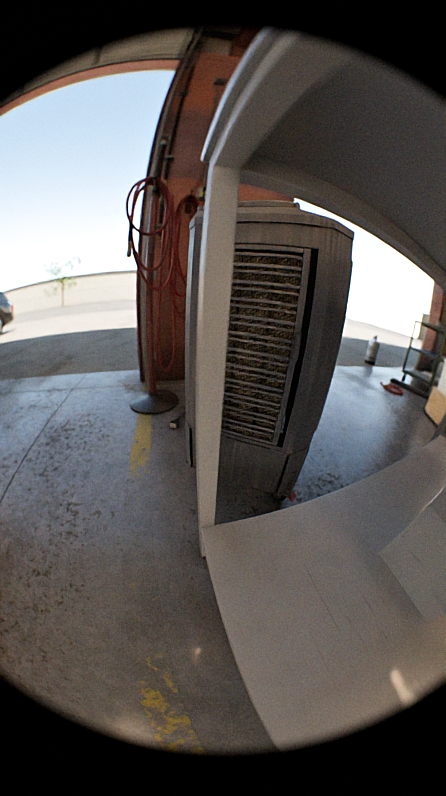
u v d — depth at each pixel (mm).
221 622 326
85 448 874
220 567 323
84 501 614
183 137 815
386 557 287
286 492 650
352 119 52
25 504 504
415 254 251
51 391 1347
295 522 425
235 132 89
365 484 522
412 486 483
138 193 674
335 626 185
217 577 302
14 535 373
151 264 985
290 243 370
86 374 1705
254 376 522
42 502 545
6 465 625
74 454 822
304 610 230
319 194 182
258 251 456
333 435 1141
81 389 1429
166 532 576
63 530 480
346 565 305
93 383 1544
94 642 193
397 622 143
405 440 1082
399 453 966
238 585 288
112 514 597
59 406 1172
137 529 566
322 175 162
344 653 126
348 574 285
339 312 421
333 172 148
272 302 437
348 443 1070
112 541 504
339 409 1445
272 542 379
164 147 647
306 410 511
